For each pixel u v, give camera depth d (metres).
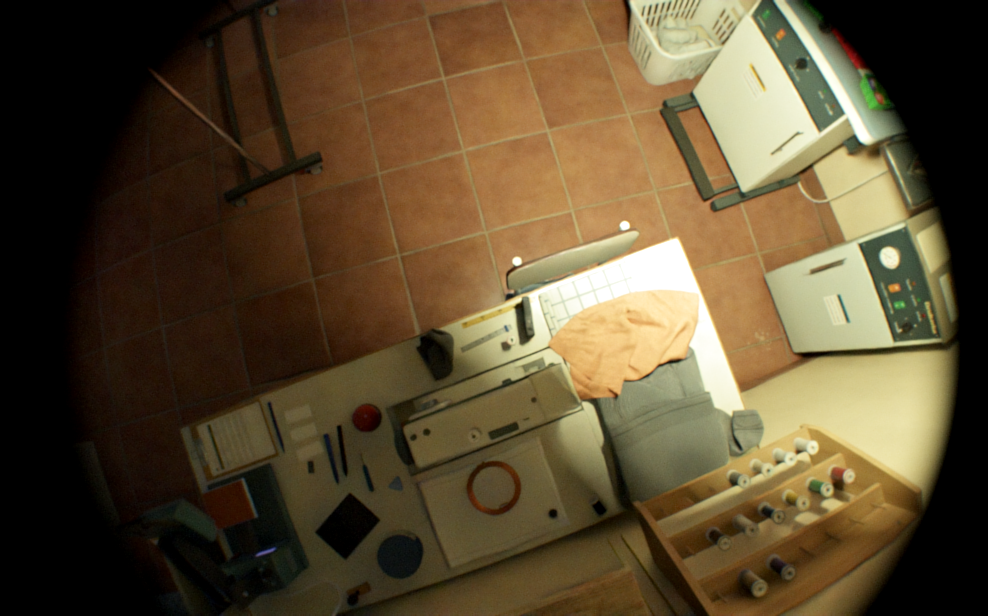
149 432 1.746
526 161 1.851
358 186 1.835
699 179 1.754
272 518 0.970
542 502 1.011
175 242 1.810
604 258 1.143
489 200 1.836
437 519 1.005
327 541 0.992
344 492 1.011
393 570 0.952
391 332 1.790
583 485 1.018
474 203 1.835
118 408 1.751
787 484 0.692
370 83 1.873
